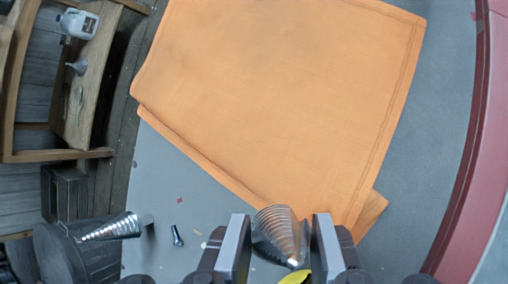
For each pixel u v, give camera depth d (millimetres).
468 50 159
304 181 206
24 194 1529
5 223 1362
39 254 974
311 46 212
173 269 273
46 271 948
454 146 167
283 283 207
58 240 948
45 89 1542
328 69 207
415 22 176
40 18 1307
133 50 1485
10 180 1394
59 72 1509
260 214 122
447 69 168
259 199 231
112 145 1553
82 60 1334
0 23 904
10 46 760
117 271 1191
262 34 228
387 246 188
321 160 204
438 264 142
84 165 1694
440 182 172
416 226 179
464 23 158
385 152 189
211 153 235
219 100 238
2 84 778
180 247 268
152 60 278
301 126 212
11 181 1403
